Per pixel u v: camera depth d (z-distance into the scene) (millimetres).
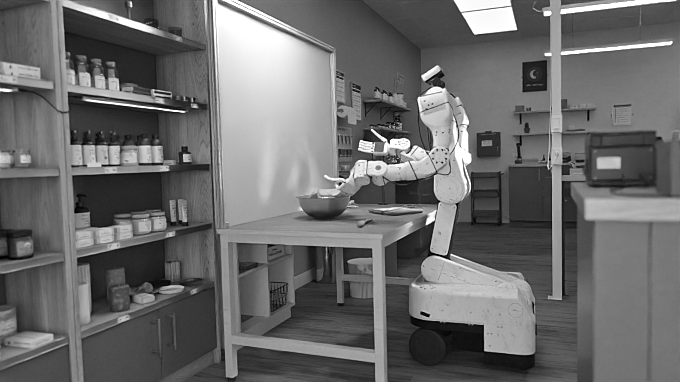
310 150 3249
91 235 1945
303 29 4279
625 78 7228
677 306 937
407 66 7467
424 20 6554
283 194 2928
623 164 1263
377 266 2079
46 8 1747
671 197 931
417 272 4603
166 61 2620
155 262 2636
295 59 3068
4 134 1859
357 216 2735
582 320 1303
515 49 7728
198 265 2626
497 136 7769
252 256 3073
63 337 1783
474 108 7997
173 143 2636
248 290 3098
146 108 2421
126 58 2460
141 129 2549
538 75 7624
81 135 2220
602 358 987
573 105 7353
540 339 2837
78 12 1874
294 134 3053
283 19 3955
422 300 2488
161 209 2679
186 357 2392
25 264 1655
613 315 976
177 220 2656
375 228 2232
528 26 6996
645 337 958
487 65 7888
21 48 1801
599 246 977
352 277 3549
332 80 3542
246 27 2586
